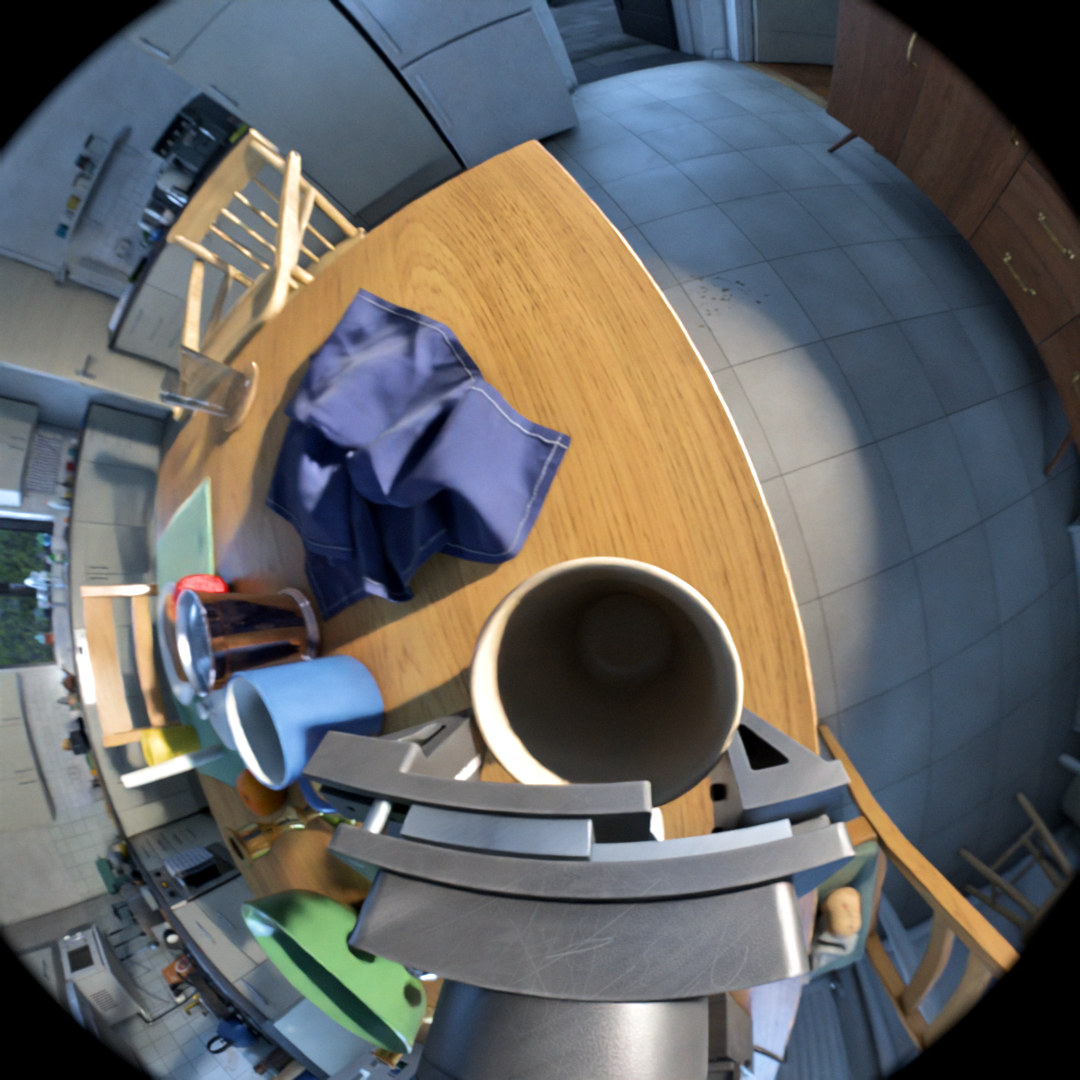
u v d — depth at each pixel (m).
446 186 0.270
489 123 0.928
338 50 0.435
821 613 0.711
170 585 0.405
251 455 0.345
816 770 0.064
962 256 0.415
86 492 1.714
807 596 0.730
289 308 0.351
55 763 1.051
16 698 0.849
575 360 0.210
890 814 0.532
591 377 0.205
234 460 0.364
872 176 0.530
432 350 0.242
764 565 0.165
